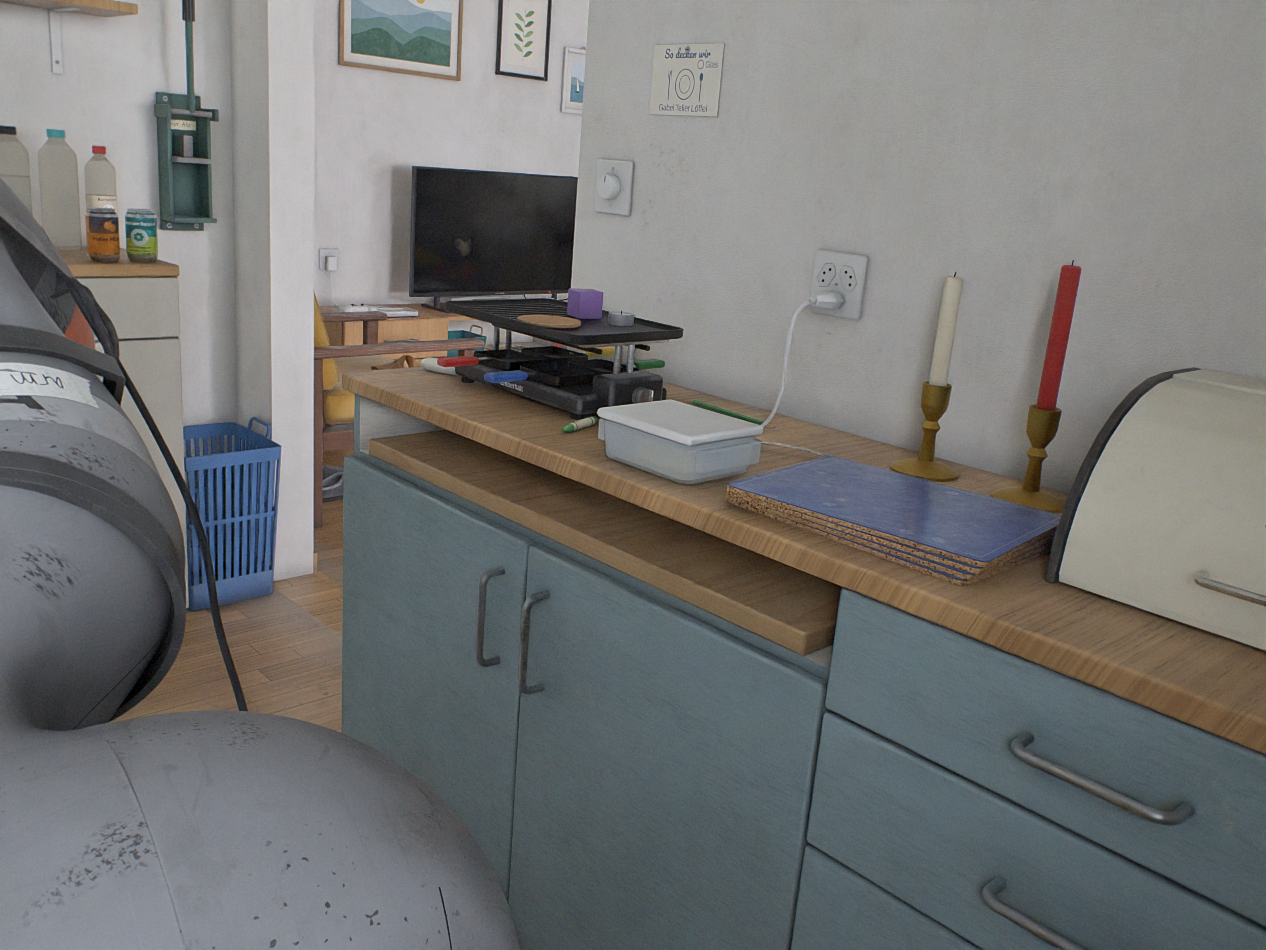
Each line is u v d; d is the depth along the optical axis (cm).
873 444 148.9
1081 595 98.3
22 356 43.1
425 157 494.5
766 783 113.4
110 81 266.5
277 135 275.6
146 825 26.4
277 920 26.0
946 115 139.6
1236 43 114.6
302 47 274.3
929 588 97.0
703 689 118.5
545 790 142.5
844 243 153.4
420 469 157.7
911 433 149.4
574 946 142.2
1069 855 89.6
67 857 25.3
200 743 29.6
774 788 112.7
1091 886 88.5
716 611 117.8
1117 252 126.2
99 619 38.1
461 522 148.8
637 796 129.0
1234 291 117.8
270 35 268.2
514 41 510.2
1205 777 80.8
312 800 29.0
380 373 168.5
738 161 165.4
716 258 171.1
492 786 151.6
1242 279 117.0
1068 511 99.5
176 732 30.1
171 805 27.1
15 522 36.2
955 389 143.7
